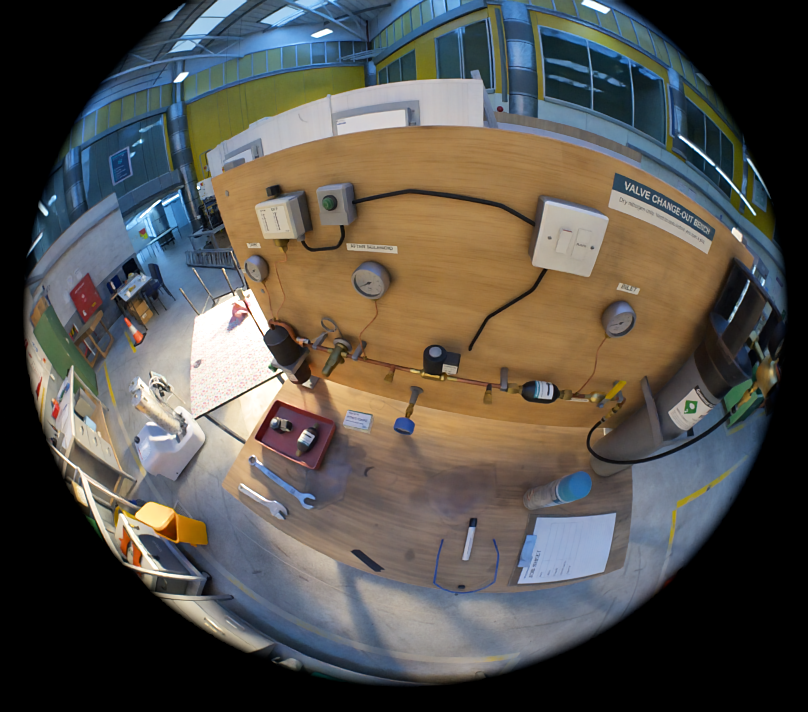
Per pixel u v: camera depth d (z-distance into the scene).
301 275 0.456
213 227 3.561
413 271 0.372
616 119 2.422
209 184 3.058
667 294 0.225
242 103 4.820
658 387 0.342
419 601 0.532
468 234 0.305
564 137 2.908
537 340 0.384
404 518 0.434
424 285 0.384
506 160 0.225
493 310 0.373
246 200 0.366
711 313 0.164
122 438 0.907
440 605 0.496
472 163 0.241
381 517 0.436
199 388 0.892
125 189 2.831
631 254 0.226
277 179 0.322
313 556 0.752
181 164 4.567
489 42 2.368
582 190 0.210
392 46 4.389
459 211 0.288
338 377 0.708
